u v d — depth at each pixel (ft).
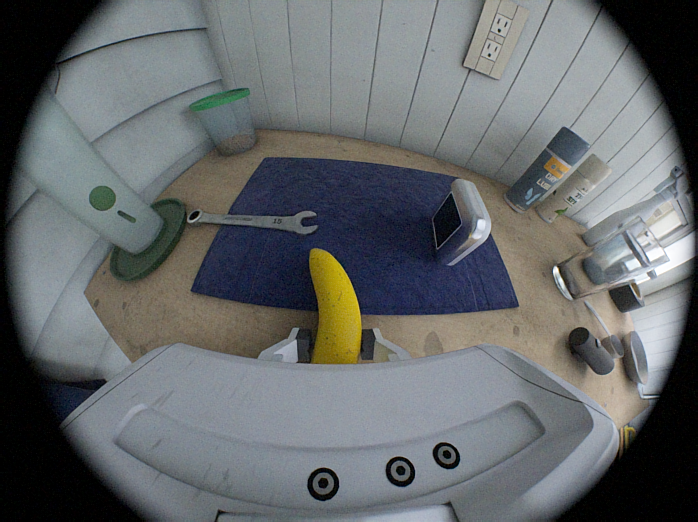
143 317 0.362
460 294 0.505
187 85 0.638
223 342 0.382
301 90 0.893
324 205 0.684
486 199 0.852
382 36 0.561
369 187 0.771
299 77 0.821
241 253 0.531
